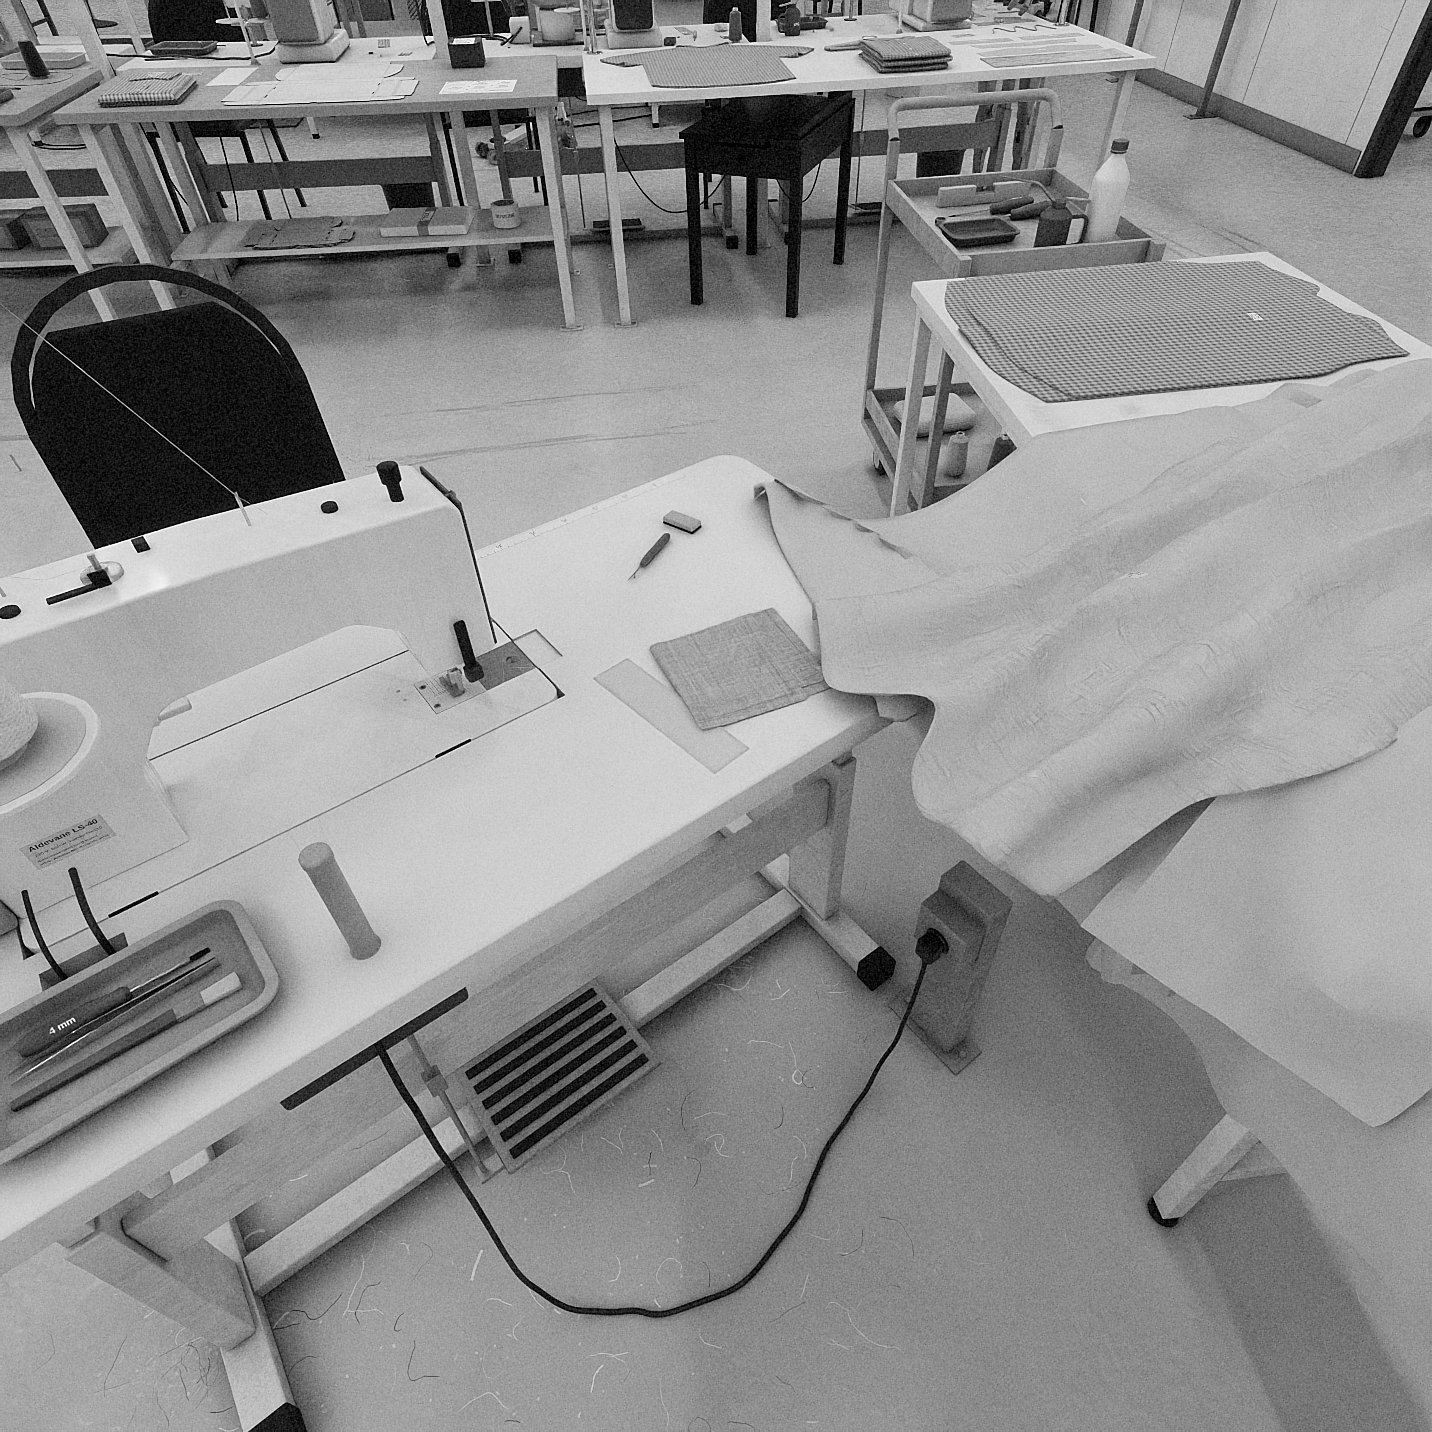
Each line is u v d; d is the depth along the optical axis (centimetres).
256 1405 113.6
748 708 96.3
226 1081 69.2
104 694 73.4
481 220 380.6
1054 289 178.8
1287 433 109.5
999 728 92.1
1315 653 84.9
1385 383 110.5
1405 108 454.2
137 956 75.1
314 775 91.5
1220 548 94.5
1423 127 516.2
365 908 79.9
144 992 74.2
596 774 90.6
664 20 562.3
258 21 357.0
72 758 50.8
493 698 99.0
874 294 249.9
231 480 166.6
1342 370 150.3
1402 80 445.7
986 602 100.4
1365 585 85.9
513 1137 131.1
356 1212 128.9
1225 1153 110.8
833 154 423.5
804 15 570.9
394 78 331.6
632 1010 149.4
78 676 71.4
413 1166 133.0
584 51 364.9
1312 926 79.3
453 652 92.1
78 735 52.1
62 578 72.7
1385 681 81.1
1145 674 86.5
